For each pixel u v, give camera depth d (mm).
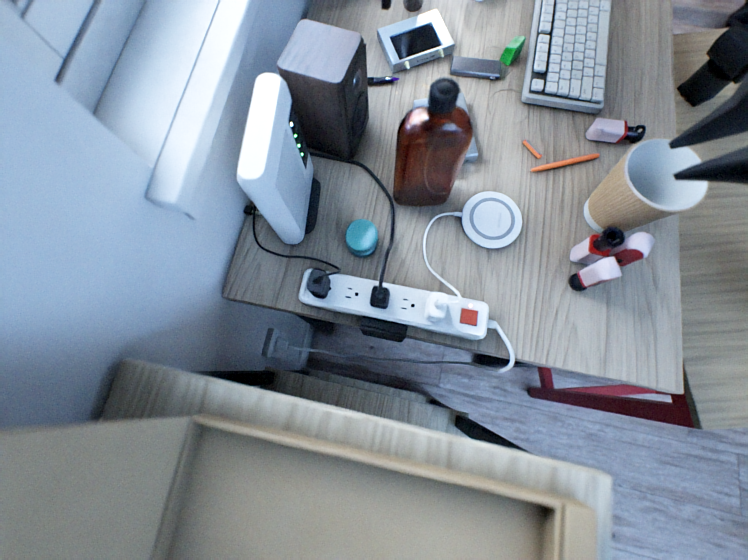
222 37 399
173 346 448
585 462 1082
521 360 470
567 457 1089
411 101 587
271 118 366
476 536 280
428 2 641
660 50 583
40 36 324
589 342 469
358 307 467
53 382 291
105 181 306
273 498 296
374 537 284
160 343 421
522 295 491
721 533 1014
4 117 224
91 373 328
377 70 608
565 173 536
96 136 290
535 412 1128
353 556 281
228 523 293
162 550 280
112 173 312
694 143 378
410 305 464
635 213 426
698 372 543
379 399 722
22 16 309
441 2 639
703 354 550
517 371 1164
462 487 289
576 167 537
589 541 255
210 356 550
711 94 639
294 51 430
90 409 334
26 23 311
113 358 352
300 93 451
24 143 238
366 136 575
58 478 209
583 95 538
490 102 577
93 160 291
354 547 283
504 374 1164
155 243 382
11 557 192
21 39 308
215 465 305
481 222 514
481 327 451
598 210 478
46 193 258
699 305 569
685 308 569
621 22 603
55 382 293
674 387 449
